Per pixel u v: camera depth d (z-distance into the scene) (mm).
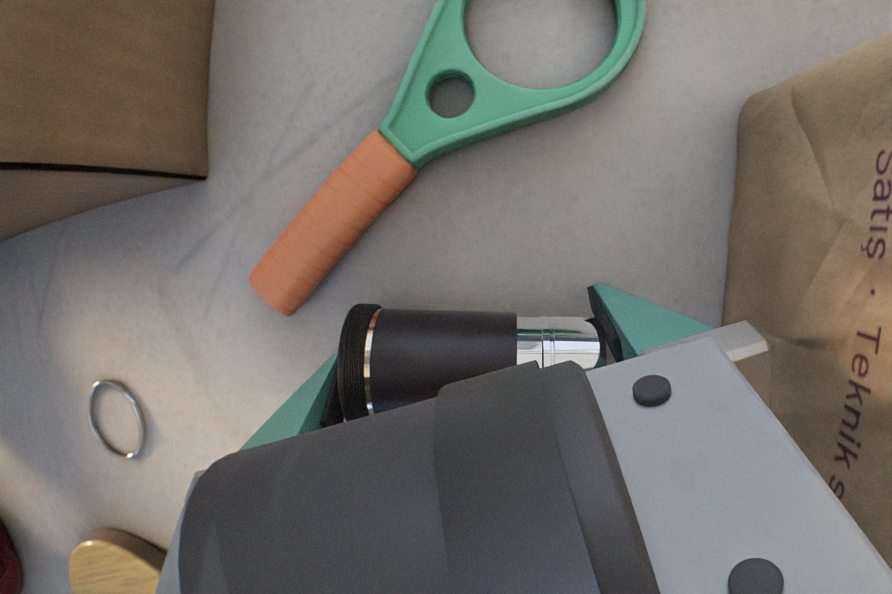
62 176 67
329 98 137
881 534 92
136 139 90
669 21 156
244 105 130
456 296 159
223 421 147
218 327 141
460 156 151
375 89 140
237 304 142
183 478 146
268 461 50
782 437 70
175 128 108
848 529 56
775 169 143
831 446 112
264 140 134
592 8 150
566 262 165
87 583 126
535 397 53
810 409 122
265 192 138
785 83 136
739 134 163
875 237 99
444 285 157
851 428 105
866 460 99
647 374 86
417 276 155
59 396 125
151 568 135
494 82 138
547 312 166
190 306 137
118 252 126
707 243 174
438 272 156
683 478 67
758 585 51
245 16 123
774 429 72
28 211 81
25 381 117
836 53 171
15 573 103
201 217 133
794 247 132
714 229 174
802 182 128
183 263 134
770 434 71
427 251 154
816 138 121
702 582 54
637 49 156
